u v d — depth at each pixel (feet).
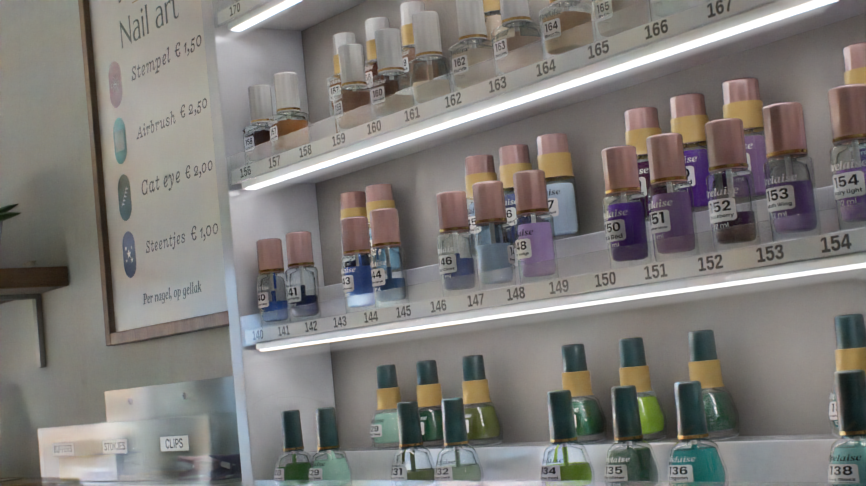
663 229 2.888
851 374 2.575
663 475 3.096
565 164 3.401
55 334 6.248
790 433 2.983
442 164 3.901
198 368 5.208
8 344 6.690
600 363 3.428
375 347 4.183
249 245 4.263
